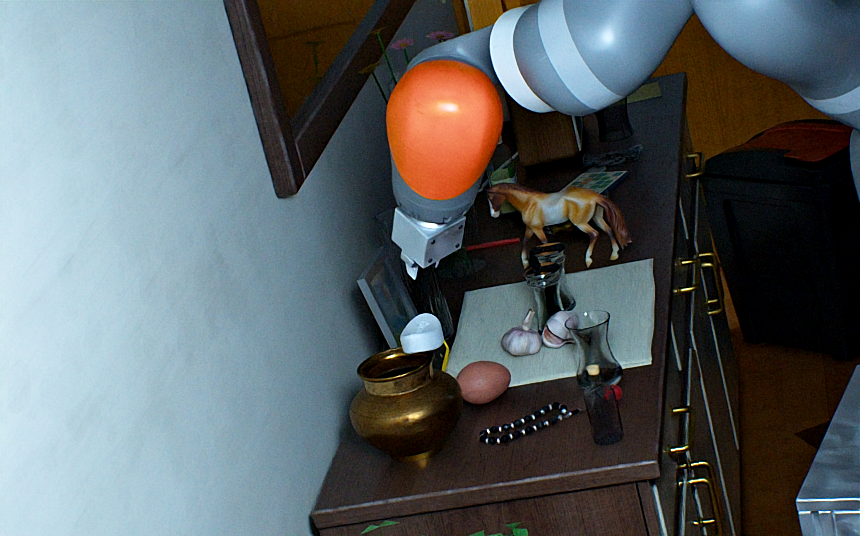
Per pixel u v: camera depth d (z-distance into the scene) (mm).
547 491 2542
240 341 2508
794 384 4658
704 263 3818
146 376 2168
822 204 4551
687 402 3188
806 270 4701
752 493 4202
